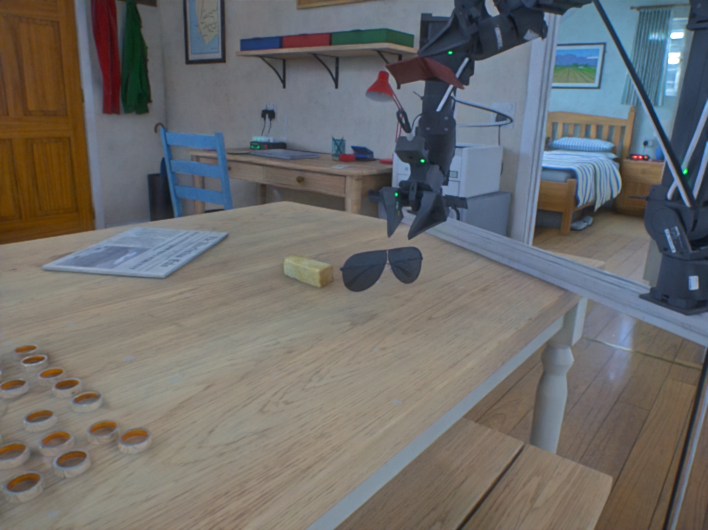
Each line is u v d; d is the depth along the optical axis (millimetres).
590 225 5217
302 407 472
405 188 885
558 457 913
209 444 415
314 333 628
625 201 5853
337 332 633
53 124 3578
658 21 5539
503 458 906
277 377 523
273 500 358
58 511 339
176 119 4147
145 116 4089
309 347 591
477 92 2575
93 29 3585
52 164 3630
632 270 3715
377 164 2705
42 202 3628
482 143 2610
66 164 3704
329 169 2455
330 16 3033
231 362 549
